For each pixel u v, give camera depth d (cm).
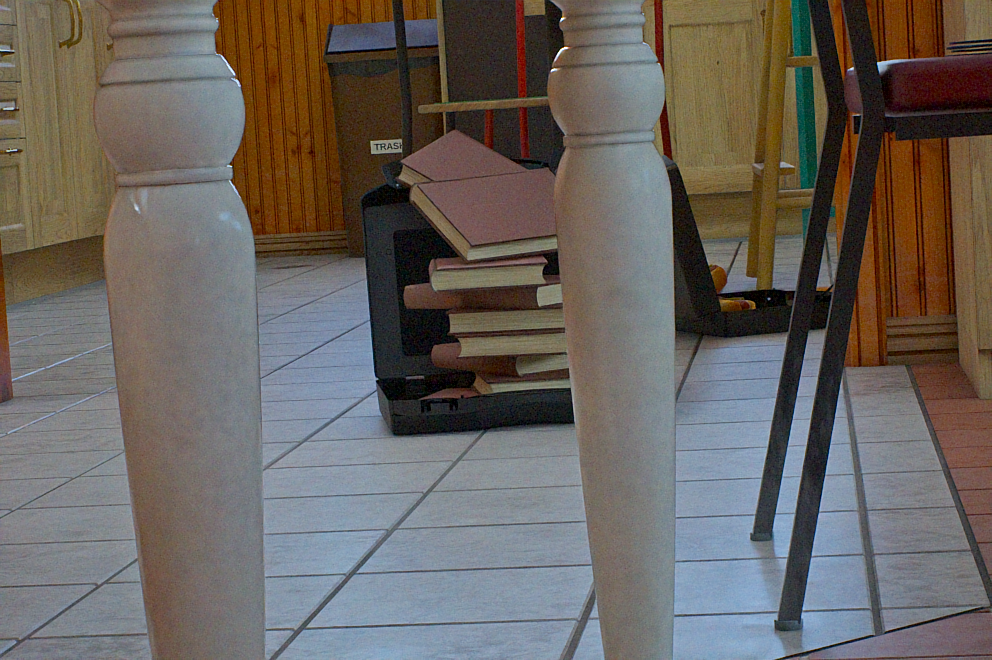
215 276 147.7
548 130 735.2
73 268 700.3
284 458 329.4
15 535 279.5
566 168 190.8
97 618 229.1
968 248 354.0
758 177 571.6
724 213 743.2
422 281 379.9
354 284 659.2
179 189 147.6
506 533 261.1
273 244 812.3
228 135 148.5
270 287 667.7
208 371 148.0
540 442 329.6
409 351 377.8
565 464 308.2
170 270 146.9
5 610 235.7
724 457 305.9
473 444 333.2
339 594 233.4
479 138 737.9
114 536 274.6
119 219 148.3
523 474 302.0
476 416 344.4
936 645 197.3
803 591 205.9
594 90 188.0
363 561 251.0
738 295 496.6
